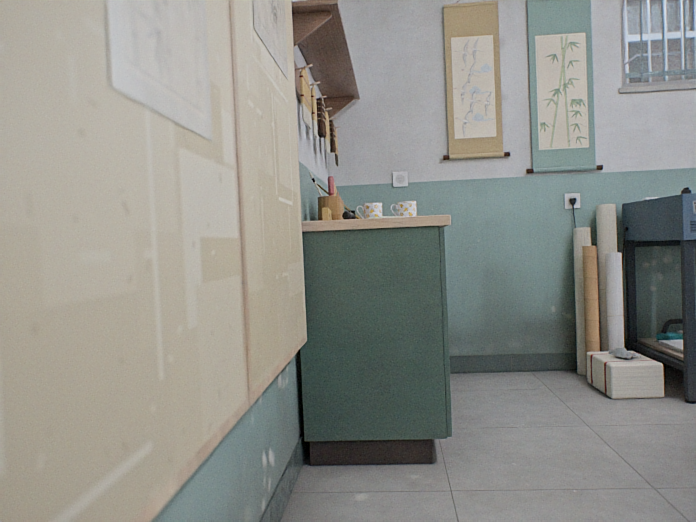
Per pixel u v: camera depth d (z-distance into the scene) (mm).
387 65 3365
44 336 504
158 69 776
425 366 2017
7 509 448
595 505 1675
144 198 720
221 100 1072
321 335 2039
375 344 2027
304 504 1764
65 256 541
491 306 3366
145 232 719
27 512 471
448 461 2054
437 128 3356
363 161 3393
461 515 1650
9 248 463
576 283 3225
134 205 691
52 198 524
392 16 3354
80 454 553
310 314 2040
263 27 1462
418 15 3343
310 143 2693
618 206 3297
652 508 1642
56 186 531
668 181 3273
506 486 1828
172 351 789
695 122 3254
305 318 1962
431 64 3347
